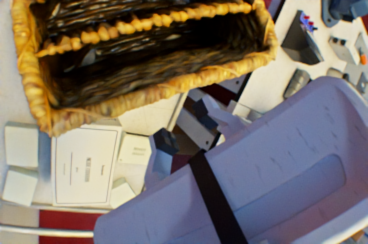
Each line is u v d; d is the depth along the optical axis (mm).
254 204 100
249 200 100
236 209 102
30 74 198
